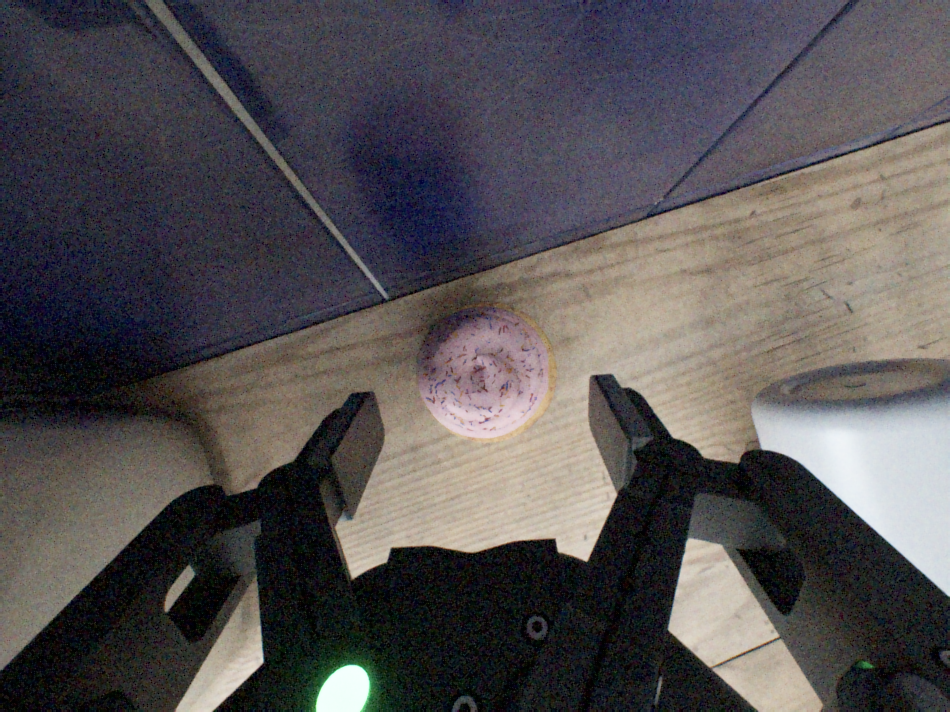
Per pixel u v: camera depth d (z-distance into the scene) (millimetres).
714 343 201
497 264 198
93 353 140
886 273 211
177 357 172
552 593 58
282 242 112
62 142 62
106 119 61
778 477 74
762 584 74
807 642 63
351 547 180
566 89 91
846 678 51
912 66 140
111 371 162
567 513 187
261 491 83
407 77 73
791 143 174
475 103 85
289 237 111
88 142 64
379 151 89
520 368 143
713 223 208
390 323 193
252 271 122
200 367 185
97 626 59
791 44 103
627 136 120
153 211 83
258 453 182
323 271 139
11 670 54
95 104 59
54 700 50
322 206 102
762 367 201
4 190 67
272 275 129
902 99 168
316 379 187
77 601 63
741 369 200
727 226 209
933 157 221
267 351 188
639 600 50
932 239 215
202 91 62
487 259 186
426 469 186
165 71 57
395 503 183
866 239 212
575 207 161
